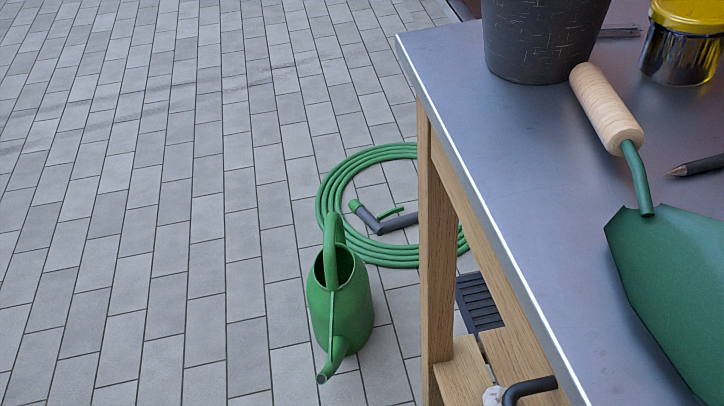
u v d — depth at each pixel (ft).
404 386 4.038
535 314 1.114
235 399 4.073
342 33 8.022
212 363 4.303
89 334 4.595
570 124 1.520
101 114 6.973
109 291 4.905
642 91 1.602
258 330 4.484
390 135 6.200
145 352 4.425
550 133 1.499
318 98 6.855
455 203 1.910
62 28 8.840
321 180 5.744
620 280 1.139
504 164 1.424
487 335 3.320
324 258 3.793
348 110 6.617
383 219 5.267
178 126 6.656
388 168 5.796
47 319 4.742
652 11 1.533
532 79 1.651
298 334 4.426
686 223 1.209
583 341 1.047
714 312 1.053
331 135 6.288
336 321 3.937
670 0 1.543
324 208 5.361
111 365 4.367
